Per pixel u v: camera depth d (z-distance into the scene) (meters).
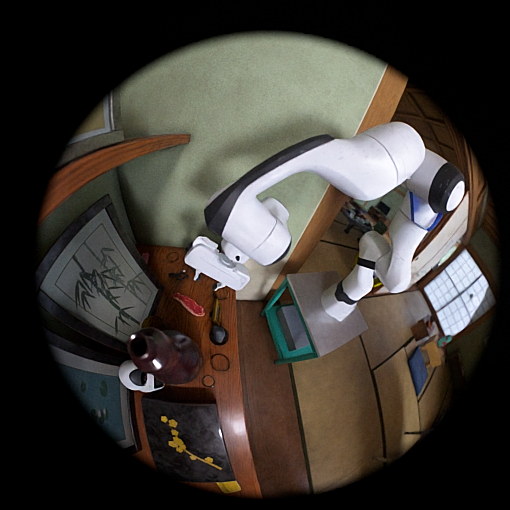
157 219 0.467
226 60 0.103
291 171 0.169
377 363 0.979
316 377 0.822
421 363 0.964
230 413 0.263
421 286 2.551
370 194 0.163
